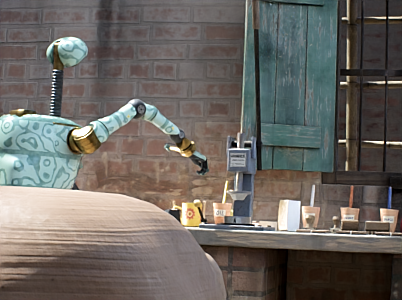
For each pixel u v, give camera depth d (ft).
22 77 13.589
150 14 13.177
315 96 12.161
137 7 13.246
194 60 12.943
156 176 12.900
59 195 0.800
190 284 0.860
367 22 15.282
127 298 0.757
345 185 12.224
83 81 13.335
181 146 10.848
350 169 15.692
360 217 12.118
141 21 13.208
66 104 13.354
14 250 0.737
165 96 12.984
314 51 12.217
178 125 12.896
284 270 11.921
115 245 0.768
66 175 10.116
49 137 9.905
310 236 10.046
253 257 10.286
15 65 13.641
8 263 0.728
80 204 0.792
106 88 13.227
